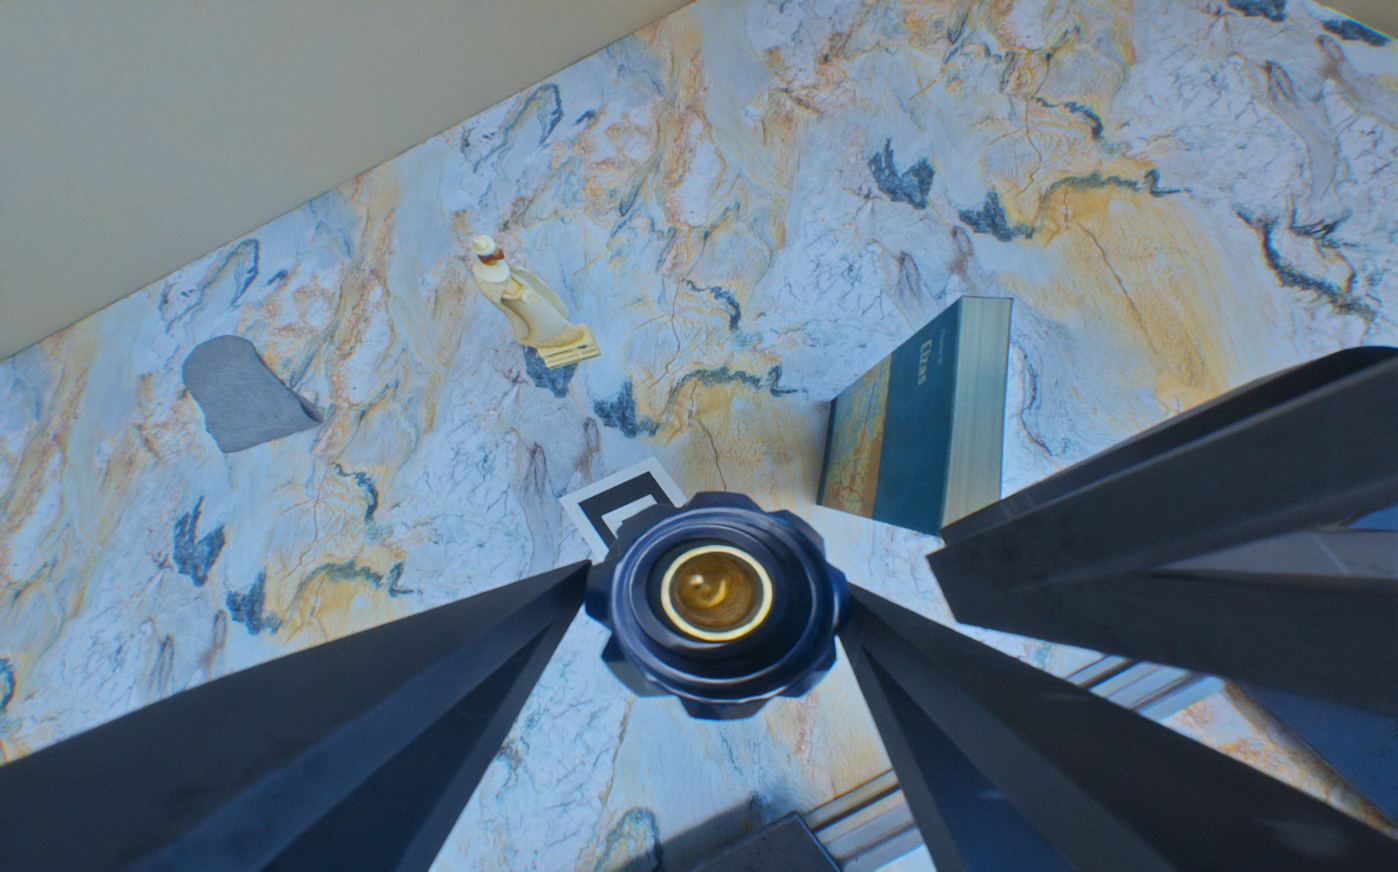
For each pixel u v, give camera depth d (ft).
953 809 0.171
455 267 1.412
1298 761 0.899
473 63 1.400
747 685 0.229
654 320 1.289
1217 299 1.120
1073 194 1.228
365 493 1.271
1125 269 1.164
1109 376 1.108
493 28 1.340
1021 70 1.335
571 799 1.035
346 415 1.336
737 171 1.371
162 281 1.541
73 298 1.468
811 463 1.145
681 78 1.479
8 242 1.254
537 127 1.503
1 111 1.029
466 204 1.464
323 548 1.248
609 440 1.222
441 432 1.287
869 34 1.430
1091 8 1.356
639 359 1.266
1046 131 1.280
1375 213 1.123
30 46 0.965
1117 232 1.189
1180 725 0.934
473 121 1.542
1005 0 1.399
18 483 1.419
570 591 0.278
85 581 1.311
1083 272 1.175
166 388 1.436
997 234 1.227
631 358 1.270
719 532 0.309
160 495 1.348
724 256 1.310
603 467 1.207
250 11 1.072
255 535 1.281
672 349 1.262
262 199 1.468
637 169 1.416
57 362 1.514
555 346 1.213
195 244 1.496
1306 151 1.179
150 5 0.992
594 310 1.319
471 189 1.476
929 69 1.374
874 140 1.340
